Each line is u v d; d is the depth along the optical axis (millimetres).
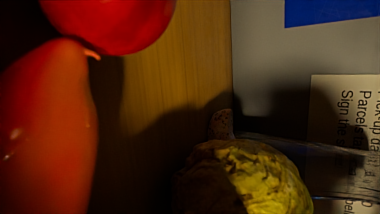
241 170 157
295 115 344
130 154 156
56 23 82
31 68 63
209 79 282
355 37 290
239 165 161
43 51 67
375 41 283
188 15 225
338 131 323
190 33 231
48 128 61
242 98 374
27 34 95
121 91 146
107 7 72
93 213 130
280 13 320
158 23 85
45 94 62
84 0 70
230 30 353
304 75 326
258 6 330
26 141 58
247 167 160
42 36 101
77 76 70
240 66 363
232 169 161
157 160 186
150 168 178
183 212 167
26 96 60
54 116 62
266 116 364
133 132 158
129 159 155
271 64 342
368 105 300
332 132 327
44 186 61
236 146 181
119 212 149
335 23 296
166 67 193
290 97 341
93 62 126
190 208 159
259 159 168
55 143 62
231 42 360
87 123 71
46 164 60
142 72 164
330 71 311
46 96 62
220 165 164
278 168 165
